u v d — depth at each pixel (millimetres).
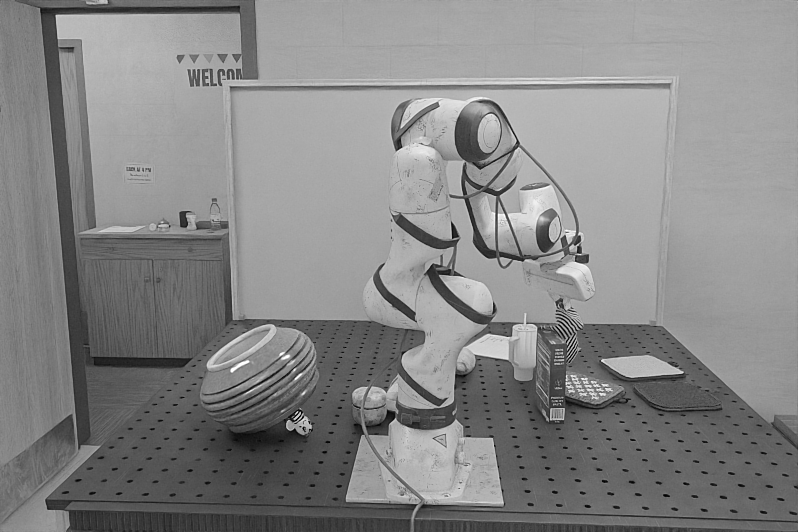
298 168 2573
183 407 1855
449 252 2594
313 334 2485
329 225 2603
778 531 1302
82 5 3258
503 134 1450
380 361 2204
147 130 5066
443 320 1388
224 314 4826
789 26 3099
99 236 4769
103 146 5106
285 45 3244
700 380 2039
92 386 4600
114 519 1378
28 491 3205
